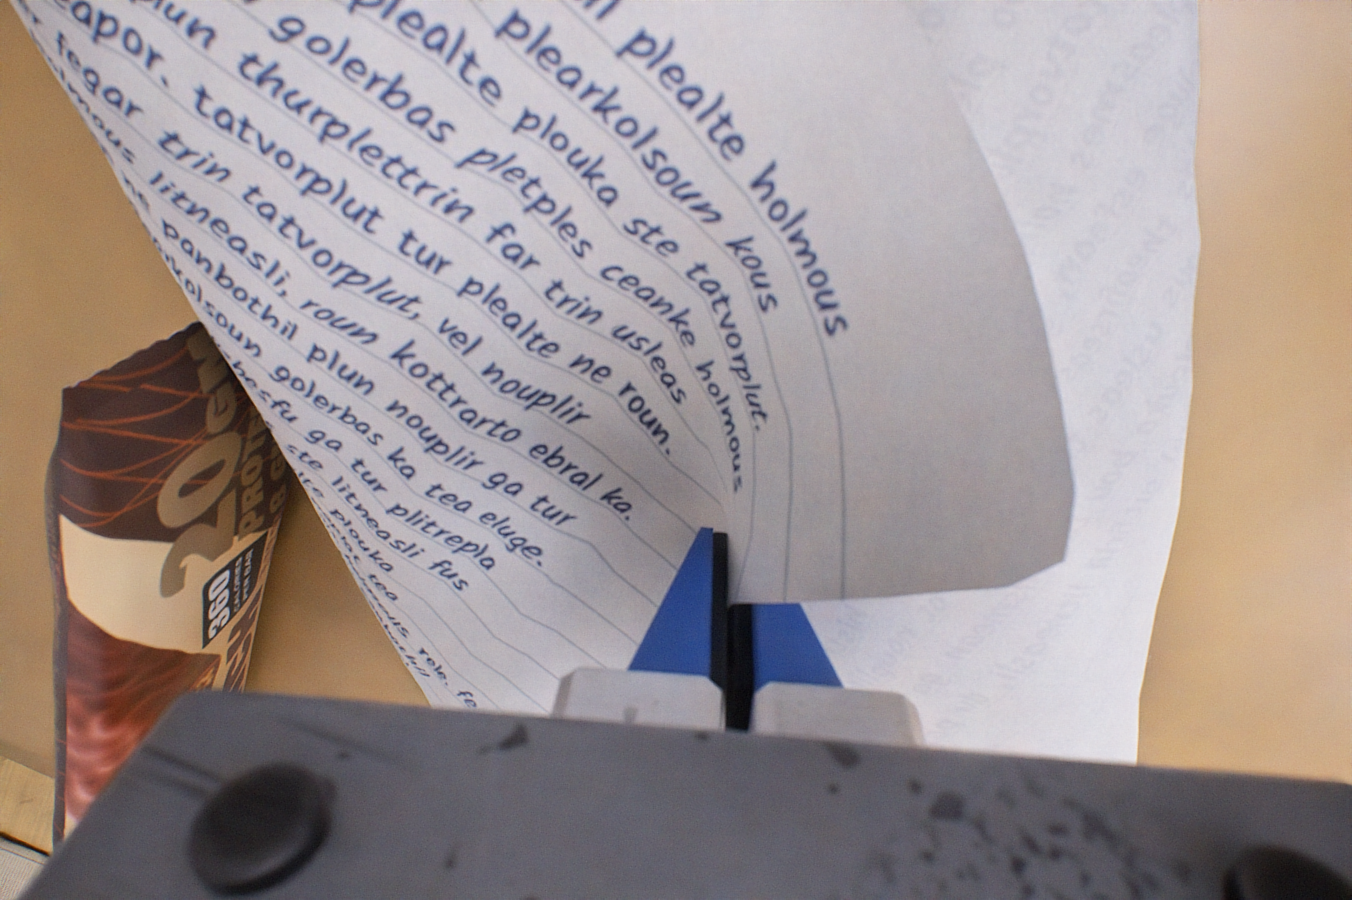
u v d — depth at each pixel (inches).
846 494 2.83
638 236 3.33
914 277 2.56
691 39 2.59
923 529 2.52
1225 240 4.92
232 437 5.10
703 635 2.95
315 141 3.15
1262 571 6.21
